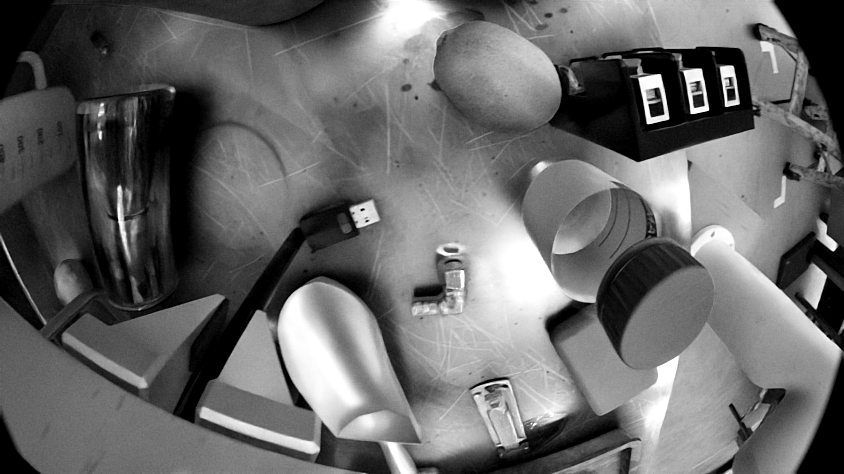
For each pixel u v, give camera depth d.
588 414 0.268
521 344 0.224
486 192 0.176
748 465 0.142
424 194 0.177
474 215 0.182
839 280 0.722
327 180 0.175
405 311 0.213
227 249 0.196
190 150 0.166
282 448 0.052
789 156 0.861
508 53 0.103
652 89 0.075
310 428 0.058
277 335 0.228
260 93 0.153
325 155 0.169
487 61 0.104
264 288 0.131
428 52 0.143
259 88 0.151
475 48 0.104
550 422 0.270
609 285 0.094
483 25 0.104
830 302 0.993
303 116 0.159
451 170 0.171
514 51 0.103
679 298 0.074
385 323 0.218
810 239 1.002
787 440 0.109
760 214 1.037
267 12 0.110
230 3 0.085
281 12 0.117
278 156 0.169
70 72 0.128
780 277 1.162
